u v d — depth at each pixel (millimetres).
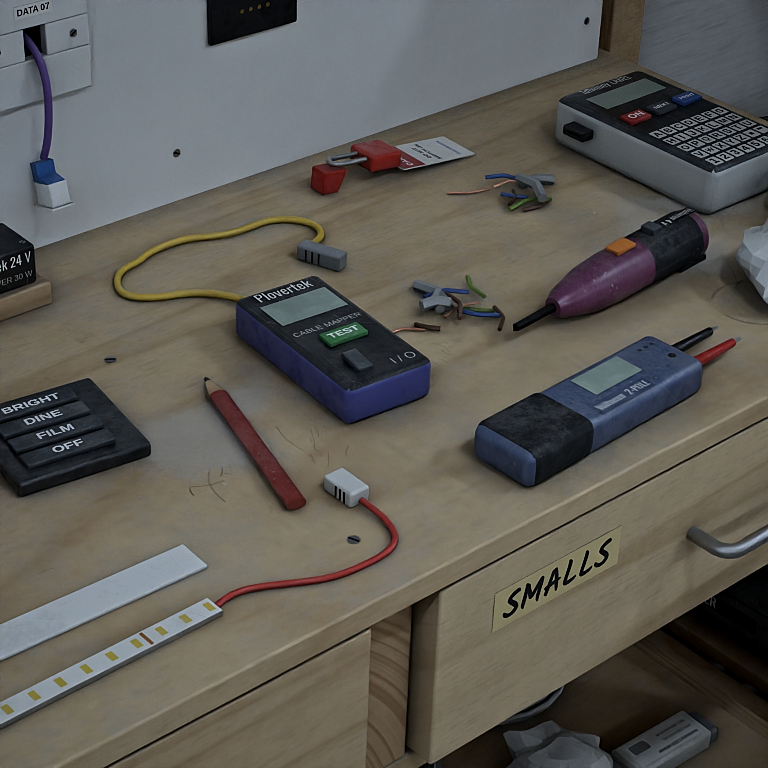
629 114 1509
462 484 1158
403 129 1580
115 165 1405
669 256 1356
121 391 1233
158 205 1449
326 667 1062
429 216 1451
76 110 1360
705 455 1235
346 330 1240
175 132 1429
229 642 1028
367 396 1201
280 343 1242
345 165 1473
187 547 1097
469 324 1318
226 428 1201
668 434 1211
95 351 1273
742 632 2049
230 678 1006
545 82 1670
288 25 1458
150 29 1372
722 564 1314
